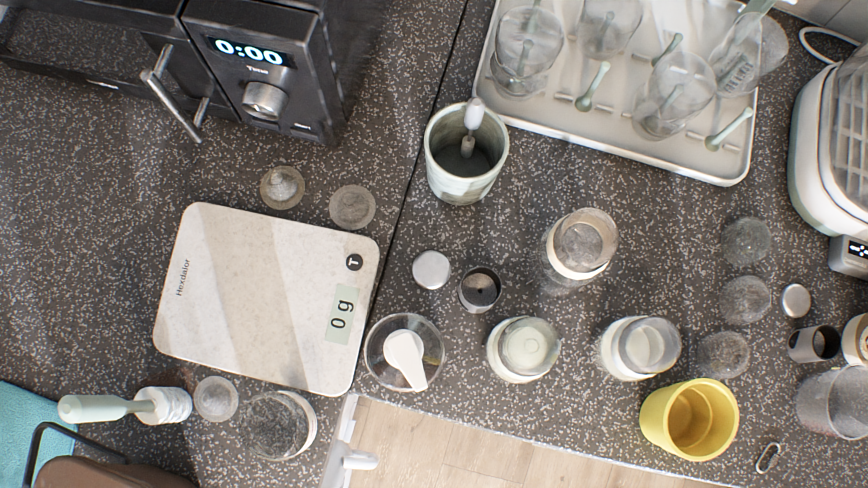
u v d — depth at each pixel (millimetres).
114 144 797
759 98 823
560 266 649
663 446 668
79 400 485
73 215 780
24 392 728
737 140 807
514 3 834
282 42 539
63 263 769
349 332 743
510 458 1614
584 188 795
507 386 753
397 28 829
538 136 806
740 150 796
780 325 769
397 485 1598
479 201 790
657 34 831
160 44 604
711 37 833
